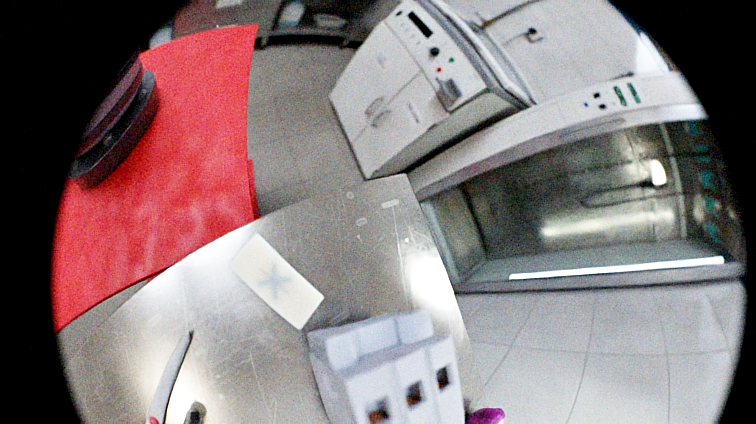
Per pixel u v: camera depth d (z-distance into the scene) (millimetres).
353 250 192
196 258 112
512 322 857
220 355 119
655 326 341
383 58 629
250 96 743
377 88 753
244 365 130
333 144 1077
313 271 170
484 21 582
